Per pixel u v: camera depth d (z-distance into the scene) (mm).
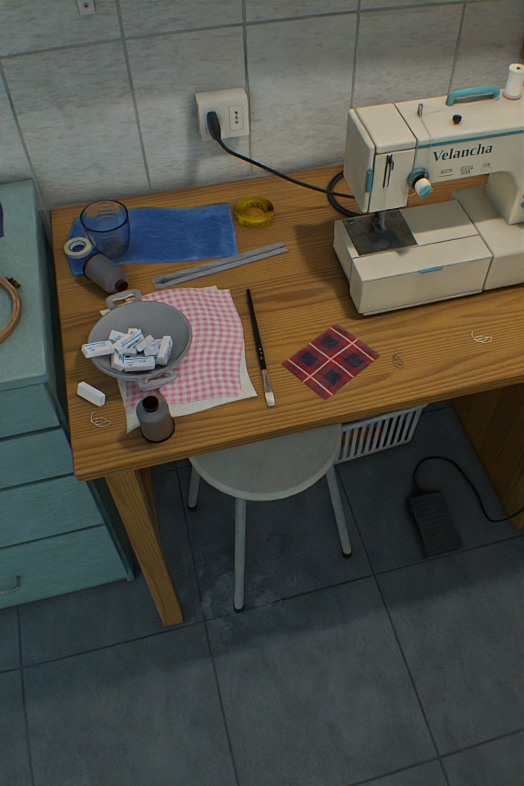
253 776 1414
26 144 1231
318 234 1303
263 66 1241
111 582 1663
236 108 1251
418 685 1530
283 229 1310
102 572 1548
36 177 1285
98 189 1340
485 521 1775
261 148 1368
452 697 1515
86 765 1417
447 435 1933
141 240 1282
